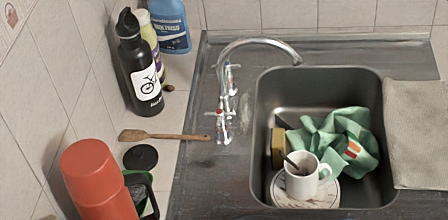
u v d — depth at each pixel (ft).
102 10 3.887
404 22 4.859
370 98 4.843
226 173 4.019
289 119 5.022
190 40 4.796
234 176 3.993
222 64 4.043
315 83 4.893
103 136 3.881
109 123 4.007
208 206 3.825
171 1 4.461
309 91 4.957
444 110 4.235
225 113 4.056
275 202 4.193
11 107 2.645
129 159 3.950
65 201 3.242
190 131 4.272
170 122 4.244
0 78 2.551
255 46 5.034
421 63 4.696
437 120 4.190
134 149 4.015
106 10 3.975
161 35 4.694
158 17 4.558
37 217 2.895
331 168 4.323
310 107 5.064
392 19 4.844
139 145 4.041
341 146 4.413
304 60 4.842
